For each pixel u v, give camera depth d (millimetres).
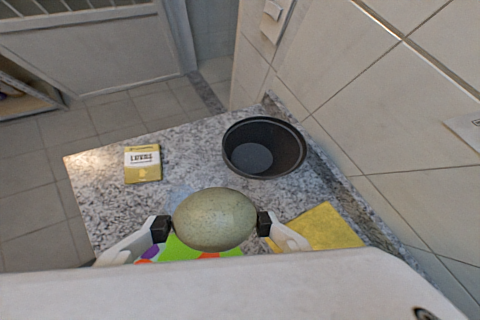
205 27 1380
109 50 1106
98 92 1371
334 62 266
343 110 297
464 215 221
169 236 354
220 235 100
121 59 1197
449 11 150
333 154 378
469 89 163
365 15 202
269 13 318
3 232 998
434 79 180
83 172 383
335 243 383
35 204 1070
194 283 70
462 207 219
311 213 402
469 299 277
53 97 1257
